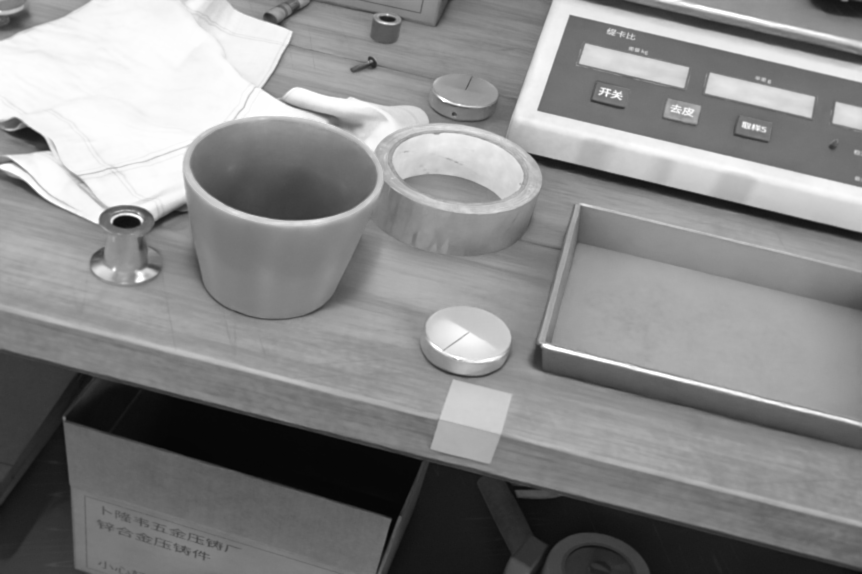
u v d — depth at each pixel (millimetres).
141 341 668
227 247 645
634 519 1438
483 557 1360
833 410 710
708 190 847
